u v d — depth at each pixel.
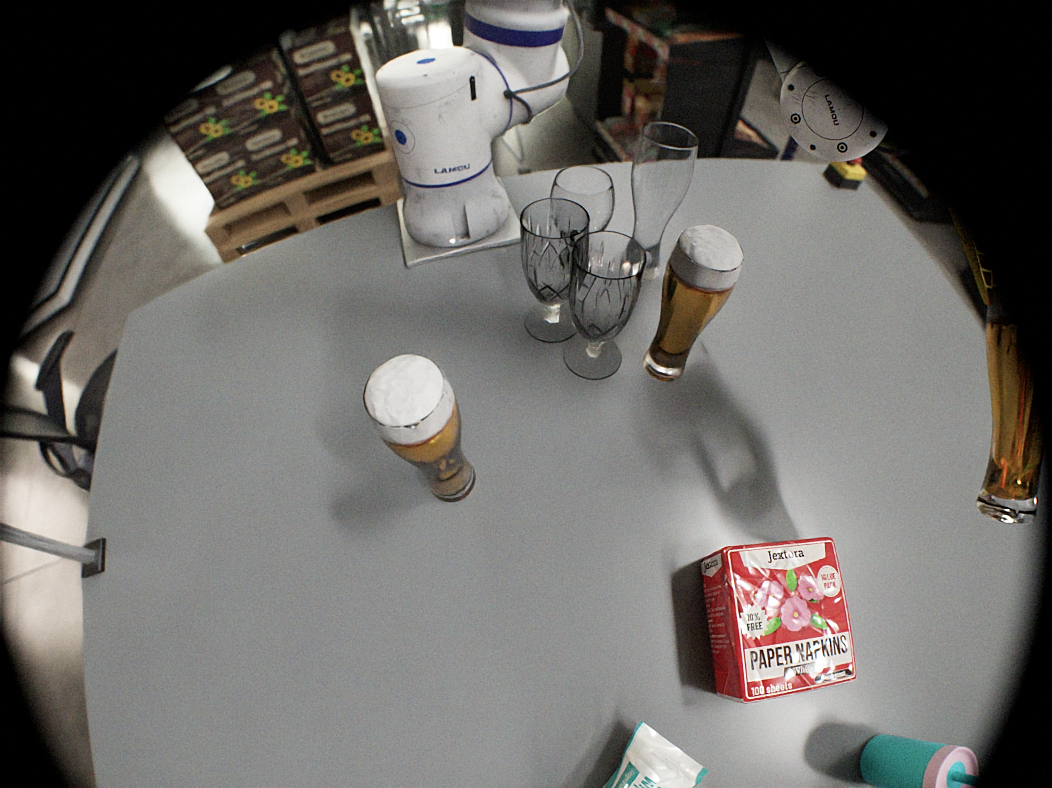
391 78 0.404
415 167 0.532
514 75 0.473
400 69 0.413
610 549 0.509
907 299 0.618
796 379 0.569
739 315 0.607
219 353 0.644
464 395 0.582
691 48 0.972
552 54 0.460
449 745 0.451
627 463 0.541
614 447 0.548
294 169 1.504
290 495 0.553
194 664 0.488
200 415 0.606
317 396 0.598
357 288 0.661
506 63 0.455
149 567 0.533
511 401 0.576
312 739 0.457
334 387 0.601
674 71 1.052
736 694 0.392
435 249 0.663
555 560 0.509
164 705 0.471
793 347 0.586
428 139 0.483
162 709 0.469
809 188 0.721
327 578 0.516
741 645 0.396
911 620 0.455
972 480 0.506
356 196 1.658
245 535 0.539
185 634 0.501
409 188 0.583
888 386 0.561
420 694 0.470
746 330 0.598
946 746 0.302
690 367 0.580
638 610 0.486
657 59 1.216
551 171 0.739
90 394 1.004
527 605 0.495
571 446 0.551
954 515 0.492
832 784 0.405
